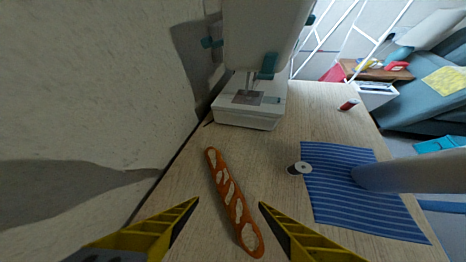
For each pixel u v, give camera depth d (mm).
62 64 96
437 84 767
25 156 93
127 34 130
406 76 887
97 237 171
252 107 253
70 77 102
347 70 989
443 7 788
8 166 87
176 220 83
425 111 798
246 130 319
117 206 186
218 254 171
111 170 160
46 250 122
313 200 208
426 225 181
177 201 217
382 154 258
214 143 296
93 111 123
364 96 876
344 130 304
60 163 112
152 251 55
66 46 95
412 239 172
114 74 130
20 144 89
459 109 751
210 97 393
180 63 218
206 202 214
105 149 145
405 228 179
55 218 121
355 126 311
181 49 209
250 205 208
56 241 128
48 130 100
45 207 112
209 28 262
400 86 981
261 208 129
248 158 266
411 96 884
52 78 93
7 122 82
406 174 155
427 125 897
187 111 289
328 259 61
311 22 169
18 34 76
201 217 200
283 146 282
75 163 122
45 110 95
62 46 93
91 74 113
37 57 85
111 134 146
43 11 82
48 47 88
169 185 236
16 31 75
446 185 130
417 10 821
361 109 351
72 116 110
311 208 201
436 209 258
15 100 82
